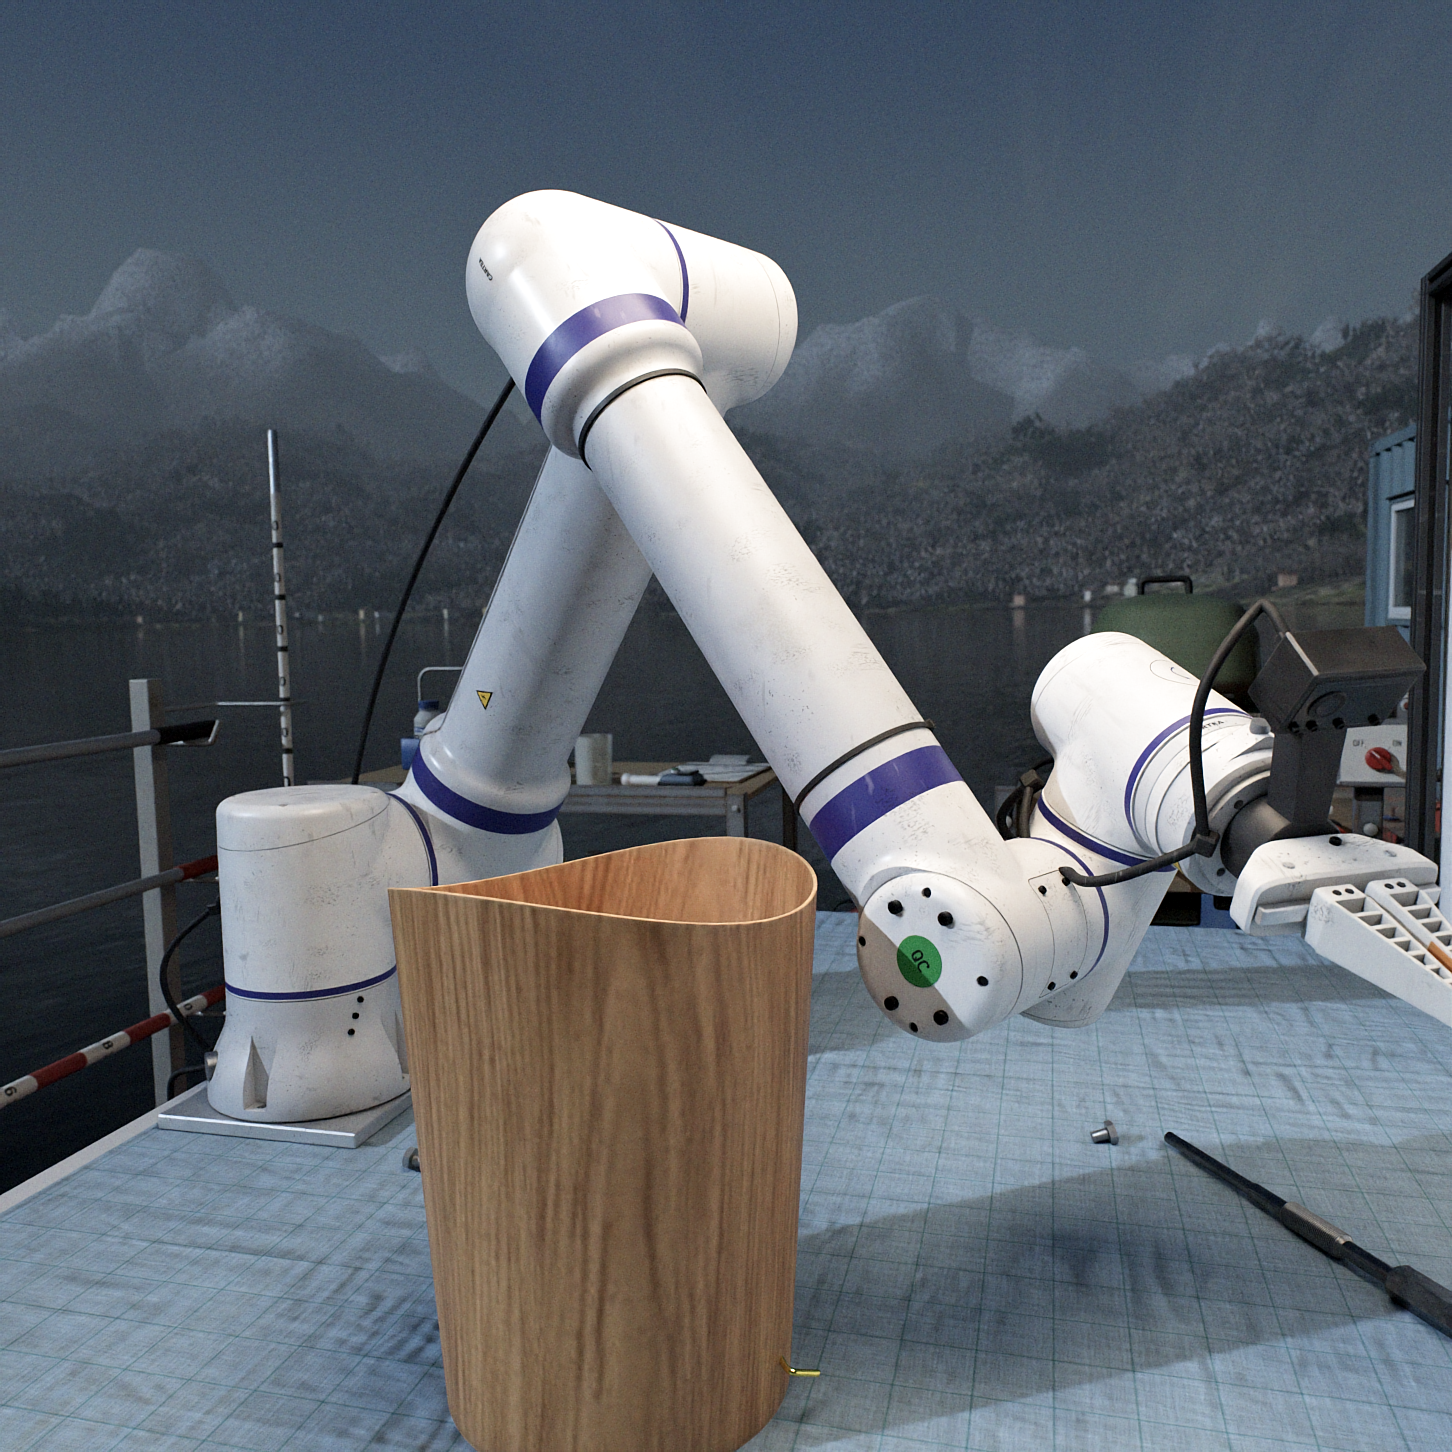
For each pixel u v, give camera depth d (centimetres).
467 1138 64.9
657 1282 64.4
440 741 121.4
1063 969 73.2
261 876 111.0
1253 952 163.7
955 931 68.3
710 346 98.8
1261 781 68.7
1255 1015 138.8
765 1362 69.7
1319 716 63.3
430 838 121.1
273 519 237.8
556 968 61.3
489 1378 67.0
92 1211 98.1
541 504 108.7
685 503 80.9
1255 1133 108.0
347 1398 73.8
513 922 61.4
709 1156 64.6
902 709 76.0
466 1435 69.7
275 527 237.8
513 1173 63.8
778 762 77.5
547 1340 64.8
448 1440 69.9
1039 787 84.1
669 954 61.9
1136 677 78.5
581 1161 62.9
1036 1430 69.7
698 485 81.1
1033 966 69.7
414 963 66.0
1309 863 64.4
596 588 109.9
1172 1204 95.5
